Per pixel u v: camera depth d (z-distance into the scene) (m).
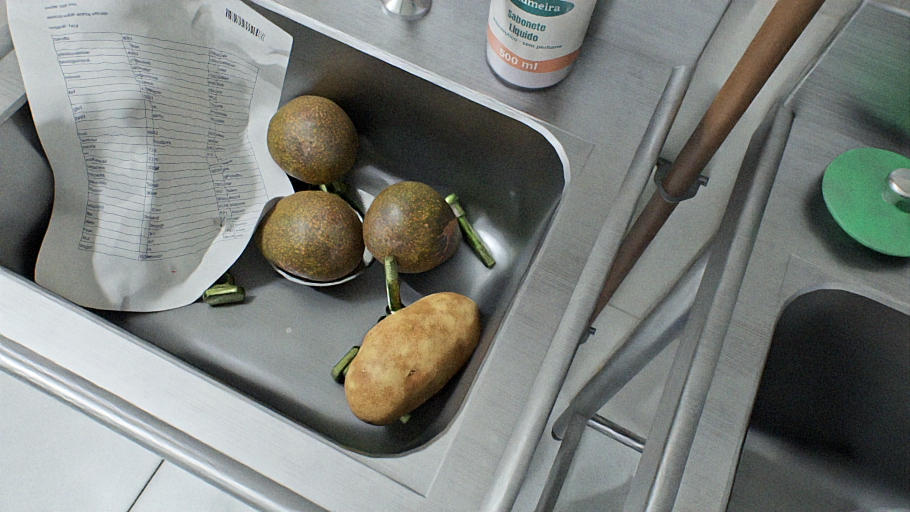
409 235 0.511
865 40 0.448
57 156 0.505
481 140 0.537
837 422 0.590
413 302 0.570
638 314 0.905
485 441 0.391
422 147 0.575
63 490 1.167
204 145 0.583
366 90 0.553
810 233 0.473
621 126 0.503
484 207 0.595
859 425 0.578
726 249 0.462
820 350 0.523
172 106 0.533
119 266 0.532
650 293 0.849
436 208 0.523
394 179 0.616
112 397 0.385
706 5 0.478
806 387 0.570
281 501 0.363
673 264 0.777
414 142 0.575
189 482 1.187
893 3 0.427
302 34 0.537
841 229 0.476
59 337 0.400
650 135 0.495
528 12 0.446
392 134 0.580
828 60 0.470
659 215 0.659
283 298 0.563
